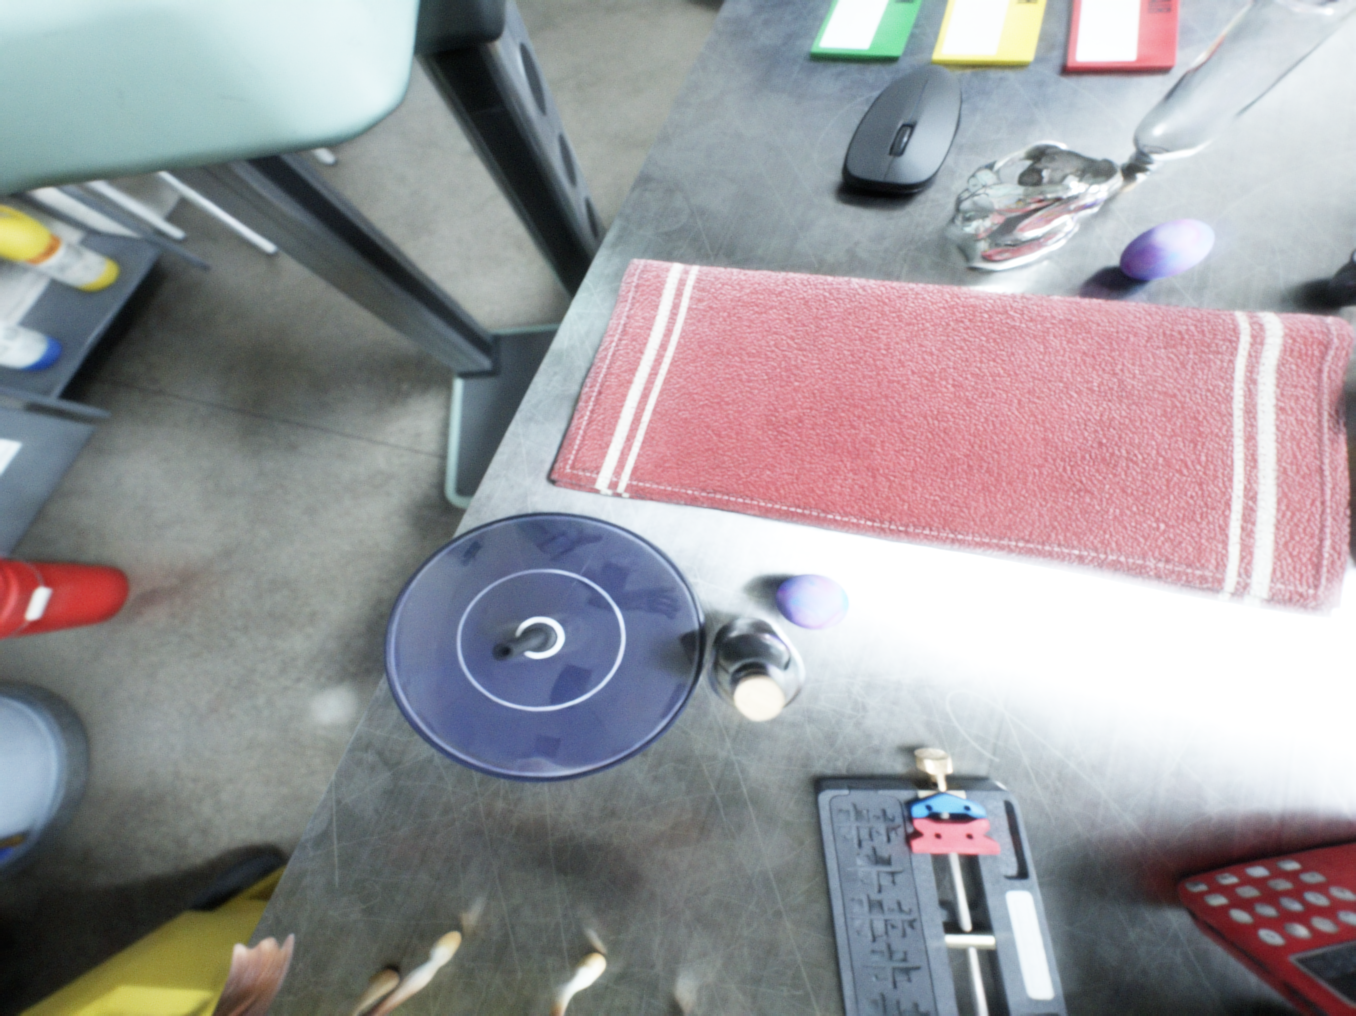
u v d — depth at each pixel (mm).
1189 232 237
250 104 231
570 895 228
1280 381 238
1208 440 236
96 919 1109
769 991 210
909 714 230
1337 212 266
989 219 255
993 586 240
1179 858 204
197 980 734
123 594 1303
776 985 210
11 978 1099
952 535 238
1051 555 230
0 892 1152
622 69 1588
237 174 510
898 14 336
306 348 1455
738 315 286
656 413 276
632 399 279
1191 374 245
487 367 1020
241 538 1316
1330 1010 145
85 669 1274
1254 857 201
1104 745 217
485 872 235
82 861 1146
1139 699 220
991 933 197
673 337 287
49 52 205
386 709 261
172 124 240
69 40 201
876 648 239
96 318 1403
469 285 1440
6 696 1249
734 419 269
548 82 1614
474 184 1539
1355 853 191
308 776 1132
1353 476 232
